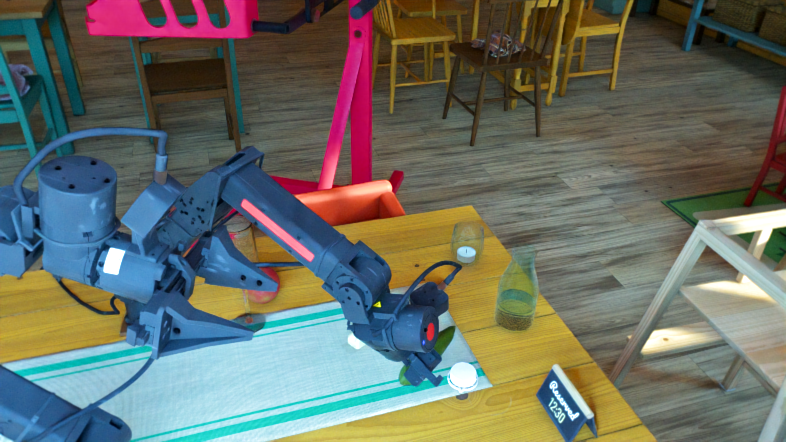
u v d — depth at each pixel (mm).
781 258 2598
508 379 1018
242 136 3511
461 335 1101
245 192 817
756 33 4539
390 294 859
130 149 3349
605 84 4325
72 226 535
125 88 4097
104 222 553
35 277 1219
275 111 3820
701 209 2920
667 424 1870
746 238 2720
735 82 4407
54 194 516
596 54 4890
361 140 2267
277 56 4707
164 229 935
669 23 5705
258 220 834
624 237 2718
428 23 3892
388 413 955
